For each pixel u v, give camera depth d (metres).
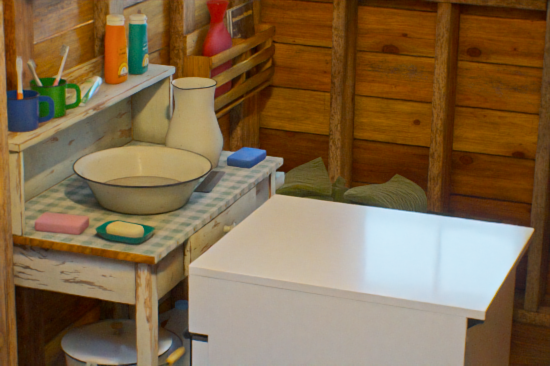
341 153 4.831
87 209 3.394
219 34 4.350
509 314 3.148
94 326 3.537
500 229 3.100
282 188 4.439
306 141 5.014
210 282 2.854
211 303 2.867
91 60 3.696
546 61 4.480
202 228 3.346
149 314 3.163
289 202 3.250
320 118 4.971
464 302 2.701
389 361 2.764
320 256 2.922
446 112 4.673
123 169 3.554
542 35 4.614
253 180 3.633
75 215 3.278
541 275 4.731
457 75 4.752
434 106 4.654
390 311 2.732
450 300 2.709
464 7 4.677
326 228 3.086
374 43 4.823
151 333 3.179
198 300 2.875
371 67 4.851
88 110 3.423
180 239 3.227
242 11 4.614
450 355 2.714
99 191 3.347
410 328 2.728
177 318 3.756
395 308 2.726
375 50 4.829
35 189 3.475
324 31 4.874
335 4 4.673
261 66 4.771
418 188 4.525
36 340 3.625
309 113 4.981
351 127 4.905
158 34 4.204
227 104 4.468
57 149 3.555
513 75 4.685
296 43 4.923
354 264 2.882
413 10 4.744
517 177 4.780
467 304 2.692
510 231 3.088
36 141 3.202
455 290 2.758
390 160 4.923
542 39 4.618
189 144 3.651
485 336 2.898
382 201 4.334
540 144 4.564
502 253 2.958
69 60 3.705
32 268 3.245
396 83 4.836
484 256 2.939
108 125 3.808
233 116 4.818
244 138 4.853
